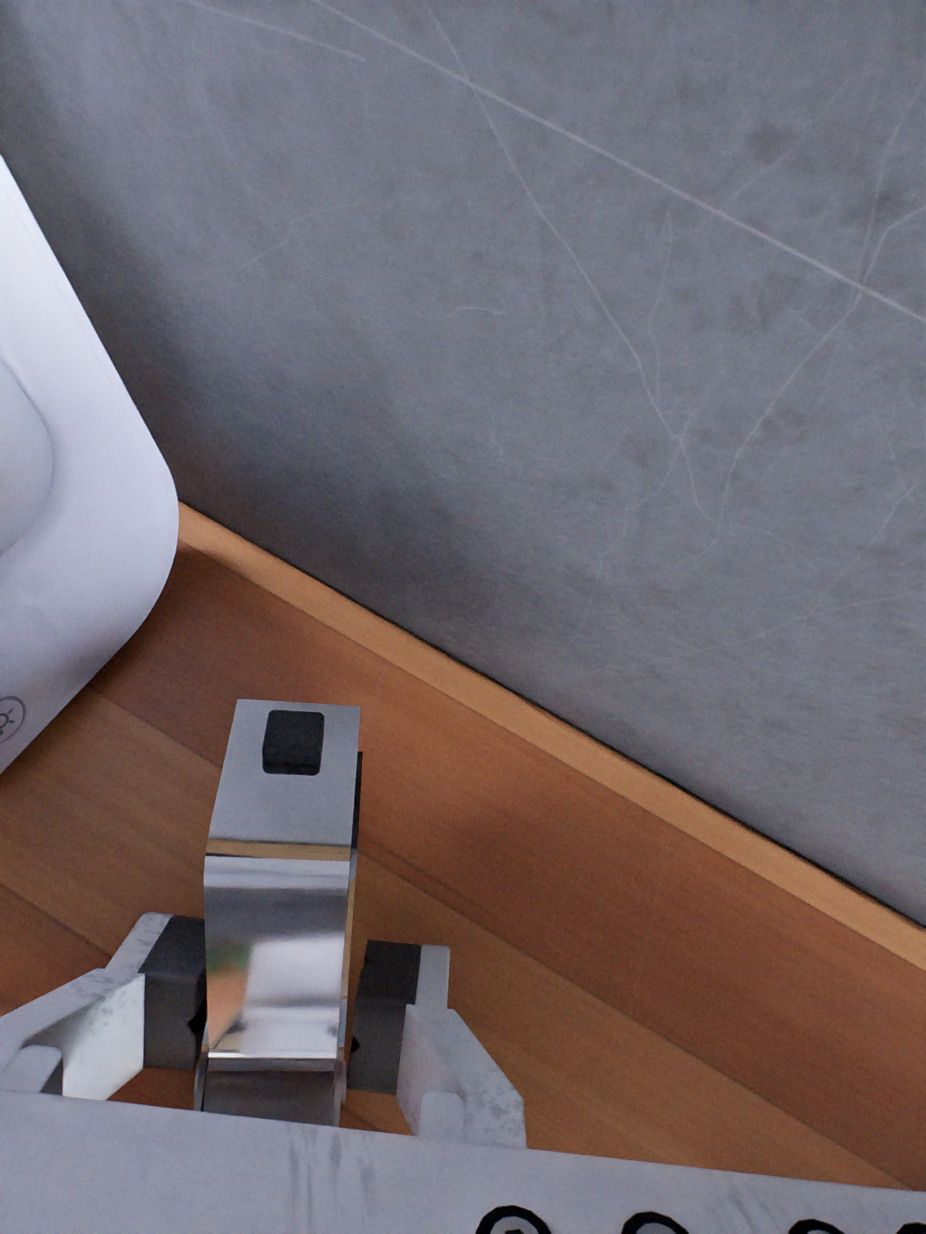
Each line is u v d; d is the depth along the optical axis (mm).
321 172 98
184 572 186
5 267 119
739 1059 157
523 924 162
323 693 178
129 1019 121
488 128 83
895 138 66
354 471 147
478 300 101
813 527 103
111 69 101
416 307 107
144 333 146
